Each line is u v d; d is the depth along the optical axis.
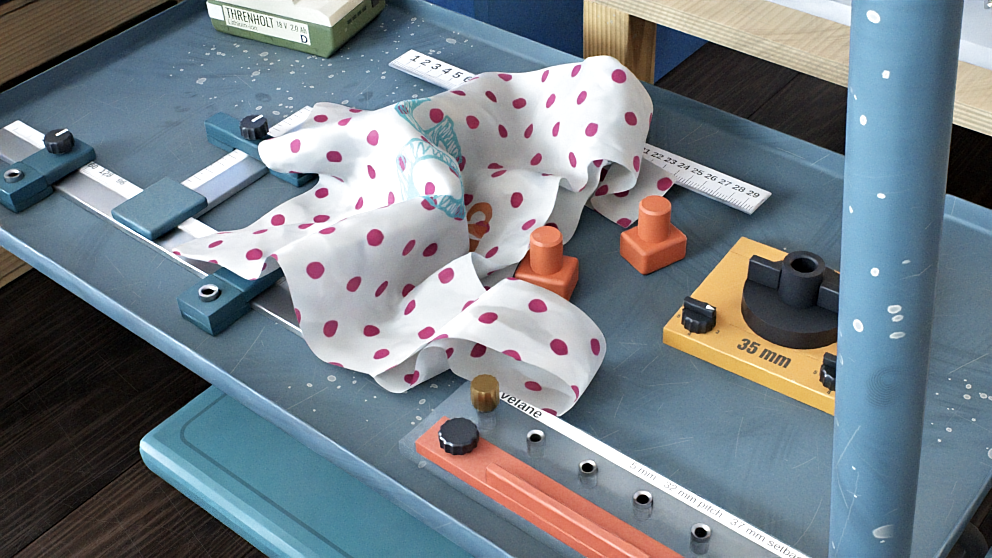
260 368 0.669
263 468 0.902
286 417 0.623
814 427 0.620
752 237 0.738
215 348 0.682
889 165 0.295
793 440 0.614
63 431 0.986
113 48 0.928
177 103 0.879
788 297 0.651
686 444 0.615
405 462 0.613
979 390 0.635
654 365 0.659
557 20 1.145
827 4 0.915
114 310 0.697
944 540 0.564
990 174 1.199
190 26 0.965
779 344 0.648
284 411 0.622
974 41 0.859
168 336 0.668
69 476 0.950
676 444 0.615
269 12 0.918
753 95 1.324
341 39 0.913
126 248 0.754
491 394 0.608
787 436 0.617
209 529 0.905
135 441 0.975
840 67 0.876
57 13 1.058
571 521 0.545
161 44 0.945
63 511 0.924
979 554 0.624
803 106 1.304
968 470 0.595
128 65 0.923
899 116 0.287
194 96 0.885
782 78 1.348
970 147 1.235
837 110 1.296
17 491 0.940
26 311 1.100
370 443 0.624
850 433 0.348
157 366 1.039
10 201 0.779
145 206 0.762
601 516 0.561
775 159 0.798
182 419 0.943
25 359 1.052
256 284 0.700
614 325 0.684
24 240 0.764
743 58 1.383
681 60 1.375
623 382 0.650
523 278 0.693
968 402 0.629
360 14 0.928
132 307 0.711
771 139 0.800
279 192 0.792
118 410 1.002
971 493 0.585
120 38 0.929
